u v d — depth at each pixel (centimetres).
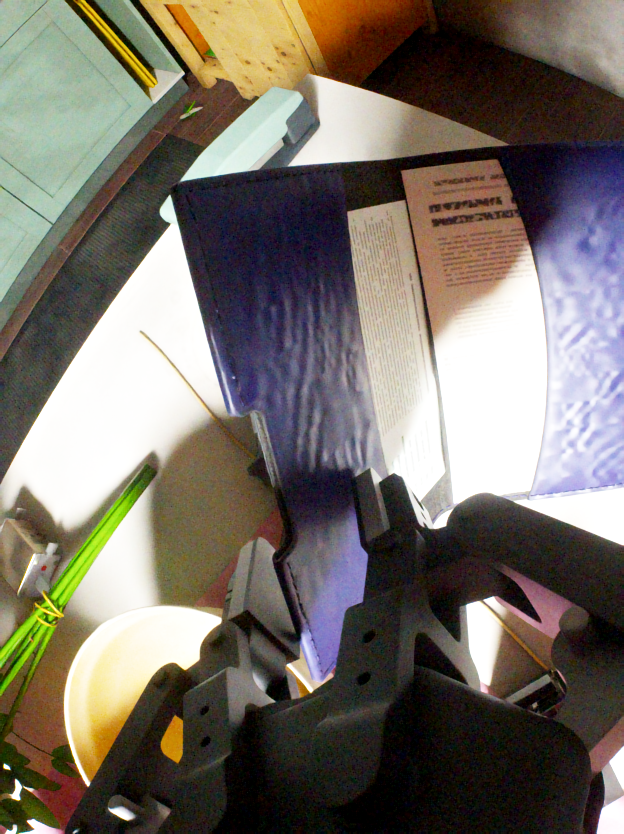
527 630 27.8
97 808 8.4
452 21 140.7
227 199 10.7
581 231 16.3
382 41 132.9
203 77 165.1
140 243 160.1
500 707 6.4
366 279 15.7
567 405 18.9
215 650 11.7
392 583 10.0
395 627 8.2
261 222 11.5
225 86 169.2
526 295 17.8
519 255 17.3
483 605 28.7
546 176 15.8
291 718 8.5
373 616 8.8
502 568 8.7
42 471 41.0
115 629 25.0
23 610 38.8
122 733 10.6
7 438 160.6
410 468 18.6
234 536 34.6
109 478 38.6
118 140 161.7
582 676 6.3
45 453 41.3
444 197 16.9
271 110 35.8
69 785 33.8
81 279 165.2
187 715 9.2
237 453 35.8
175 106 174.7
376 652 7.9
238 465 35.6
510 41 133.4
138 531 36.9
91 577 37.3
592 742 5.3
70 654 36.5
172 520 36.2
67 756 31.8
